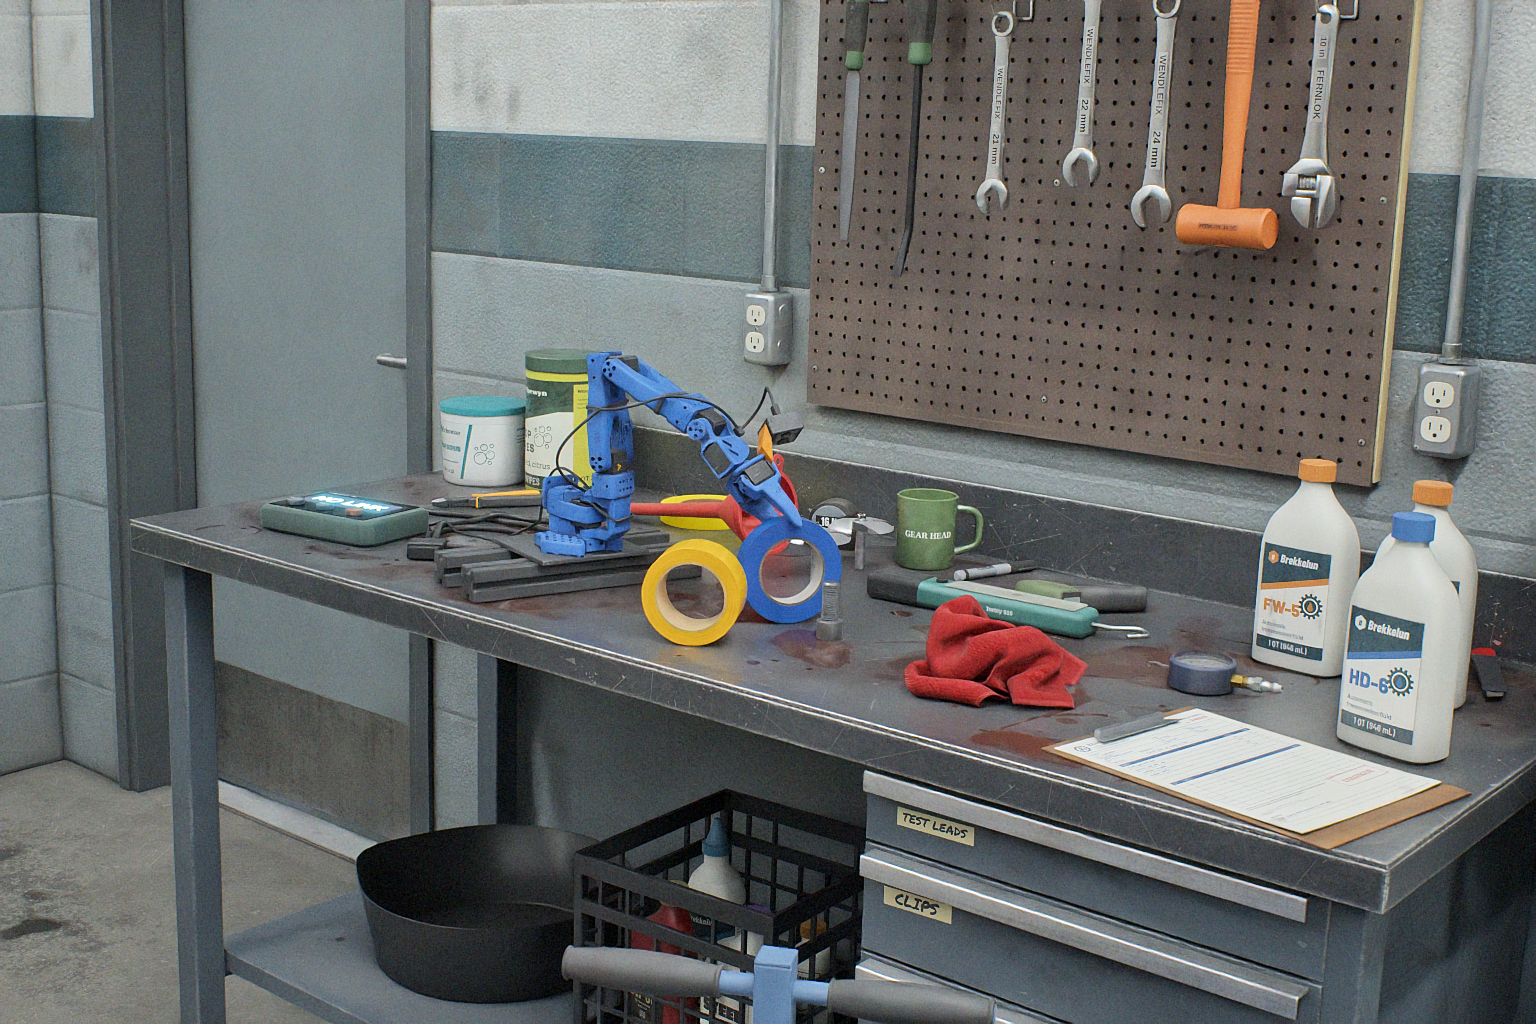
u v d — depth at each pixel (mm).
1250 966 1694
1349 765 1792
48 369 4120
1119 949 1751
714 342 2888
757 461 2242
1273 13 2233
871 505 2731
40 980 3220
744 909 2377
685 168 2881
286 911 3531
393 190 3551
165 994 3186
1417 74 2159
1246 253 2295
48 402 4141
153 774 4130
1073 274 2451
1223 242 2238
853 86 2564
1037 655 1975
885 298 2645
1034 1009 1851
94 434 4036
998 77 2427
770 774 2934
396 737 3763
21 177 4016
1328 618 2071
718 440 2234
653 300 2957
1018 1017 1854
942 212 2566
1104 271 2422
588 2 2962
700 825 3045
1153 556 2451
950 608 2013
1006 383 2538
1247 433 2326
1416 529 1793
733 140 2814
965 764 1824
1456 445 2142
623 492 2343
